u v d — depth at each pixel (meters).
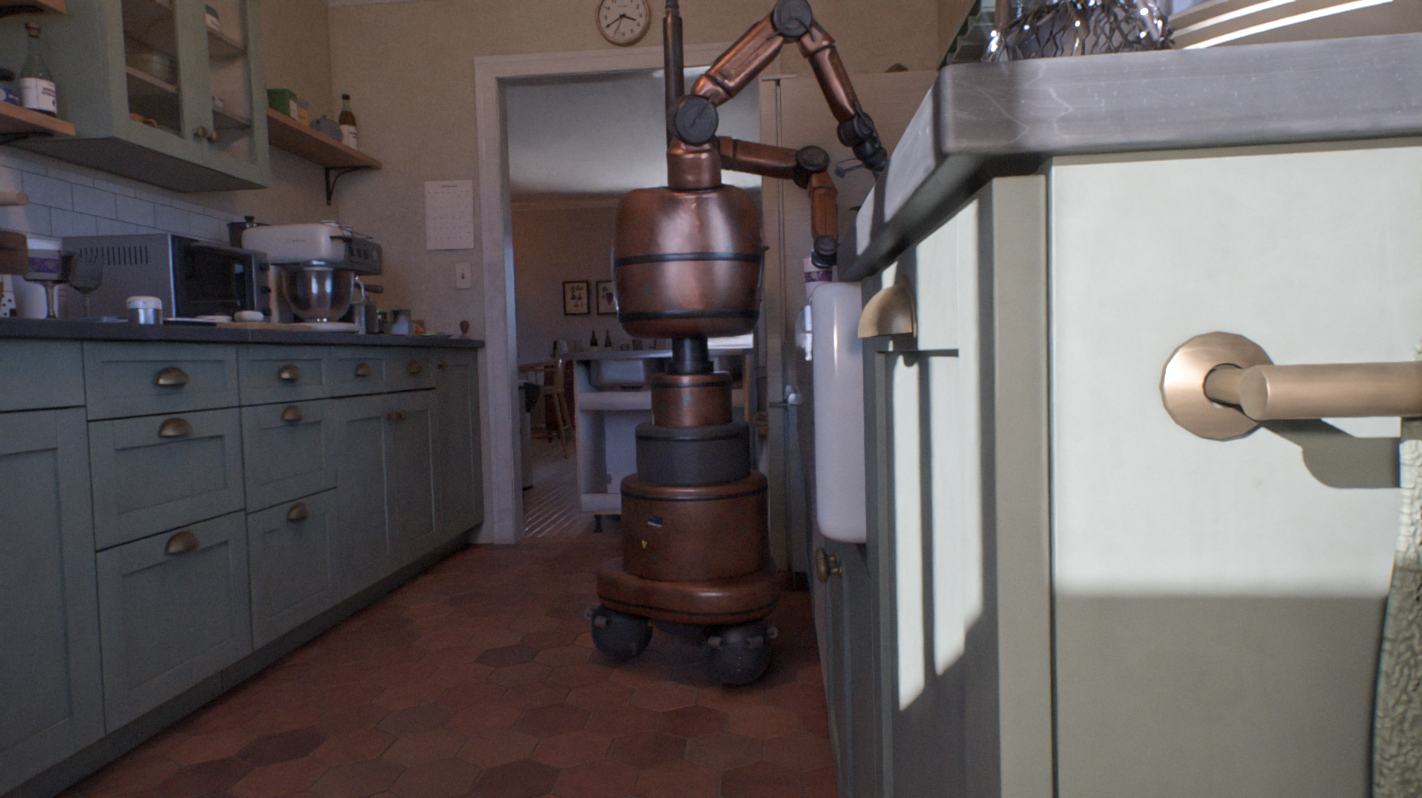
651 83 5.084
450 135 3.779
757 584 2.095
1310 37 0.339
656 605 2.114
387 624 2.700
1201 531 0.307
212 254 2.433
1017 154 0.301
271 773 1.737
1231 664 0.308
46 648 1.576
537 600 2.915
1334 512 0.303
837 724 1.466
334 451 2.573
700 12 3.655
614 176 7.639
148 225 2.671
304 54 3.600
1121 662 0.312
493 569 3.370
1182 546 0.308
